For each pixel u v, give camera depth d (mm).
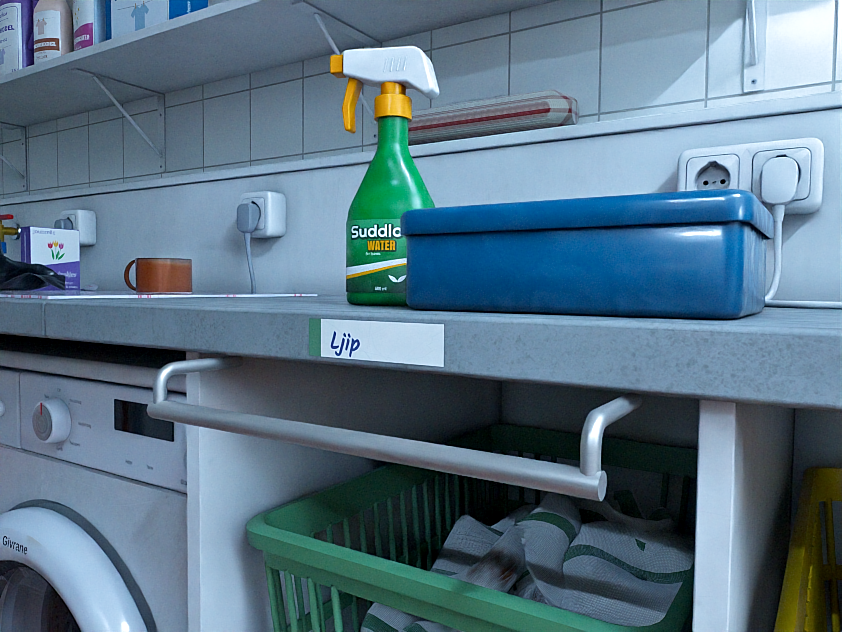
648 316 376
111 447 713
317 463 685
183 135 1497
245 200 1181
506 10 1048
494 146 954
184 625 663
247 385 599
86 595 682
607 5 972
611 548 685
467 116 1008
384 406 783
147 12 1270
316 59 1277
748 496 396
